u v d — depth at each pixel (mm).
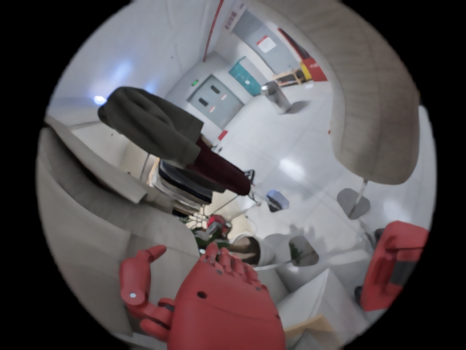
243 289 58
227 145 3413
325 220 778
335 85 127
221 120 4782
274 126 2114
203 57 2961
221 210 1995
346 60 54
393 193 293
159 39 688
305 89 1925
